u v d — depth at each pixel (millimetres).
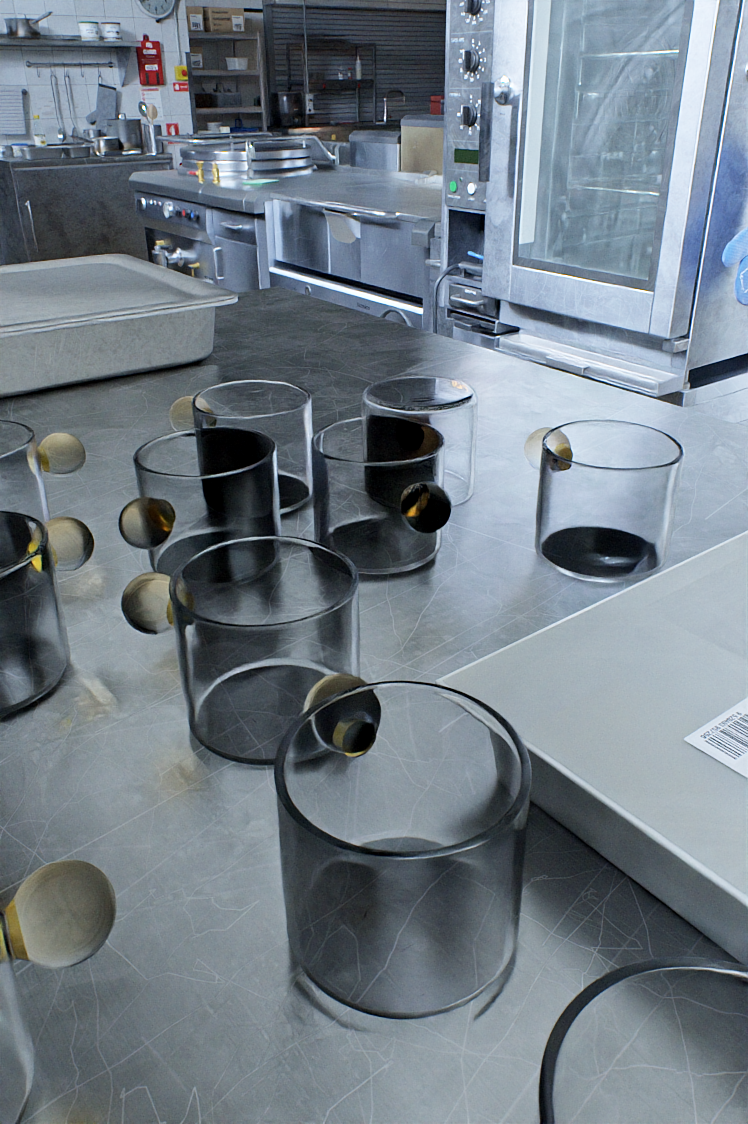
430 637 463
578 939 300
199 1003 281
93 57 6135
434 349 962
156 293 919
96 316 821
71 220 5868
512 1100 253
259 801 359
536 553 544
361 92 9715
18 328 785
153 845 339
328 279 3793
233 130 8901
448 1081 258
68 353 836
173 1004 281
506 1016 276
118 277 997
